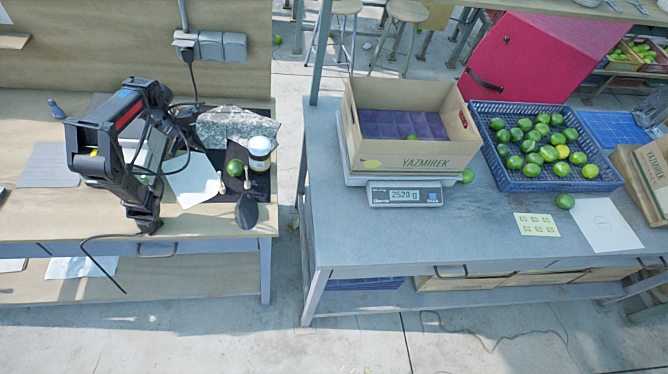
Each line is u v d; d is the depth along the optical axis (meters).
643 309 2.053
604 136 1.606
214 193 1.147
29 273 1.483
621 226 1.306
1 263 1.484
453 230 1.183
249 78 1.350
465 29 2.945
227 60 1.210
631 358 1.869
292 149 2.363
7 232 0.978
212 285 1.567
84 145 0.743
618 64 2.961
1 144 1.138
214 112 1.352
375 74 2.989
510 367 1.748
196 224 1.077
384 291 1.671
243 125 1.330
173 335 1.606
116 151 0.721
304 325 1.677
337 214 1.151
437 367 1.697
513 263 1.266
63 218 1.025
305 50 3.039
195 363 1.555
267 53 1.269
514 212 1.269
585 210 1.326
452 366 1.710
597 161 1.455
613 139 1.603
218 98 1.408
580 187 1.345
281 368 1.594
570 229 1.262
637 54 2.957
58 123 1.220
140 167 0.847
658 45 3.251
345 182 1.208
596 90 3.109
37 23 1.100
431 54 3.301
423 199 1.192
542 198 1.329
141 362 1.527
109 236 1.015
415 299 1.671
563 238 1.233
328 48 3.107
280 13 3.322
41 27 1.112
